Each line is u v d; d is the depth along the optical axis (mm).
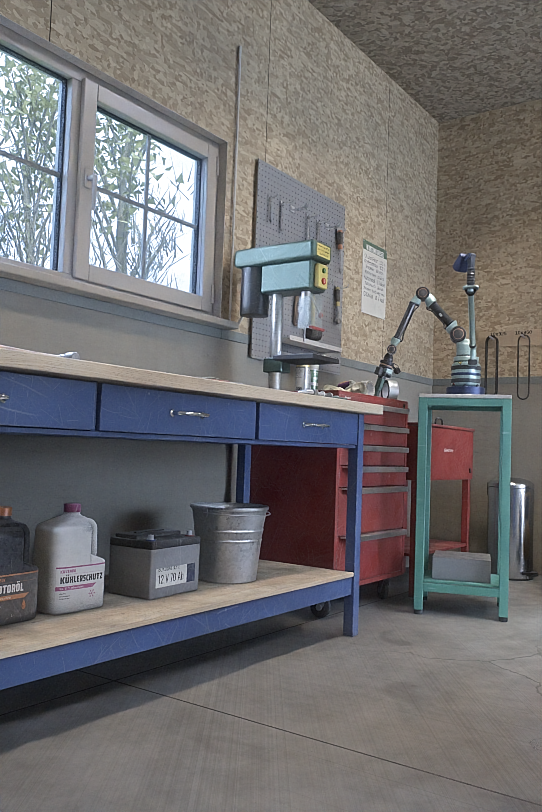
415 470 3822
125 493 2848
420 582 3405
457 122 5187
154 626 2067
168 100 3047
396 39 4232
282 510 3348
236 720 1991
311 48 3925
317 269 3077
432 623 3229
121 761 1707
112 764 1690
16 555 1927
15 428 1710
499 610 3310
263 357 3529
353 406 2833
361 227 4356
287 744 1841
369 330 4431
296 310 3723
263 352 3529
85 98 2727
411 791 1608
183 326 3105
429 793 1602
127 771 1656
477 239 5049
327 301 3999
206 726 1941
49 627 1901
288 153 3748
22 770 1642
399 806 1538
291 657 2618
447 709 2138
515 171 4932
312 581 2714
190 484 3147
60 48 2610
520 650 2827
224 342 3333
